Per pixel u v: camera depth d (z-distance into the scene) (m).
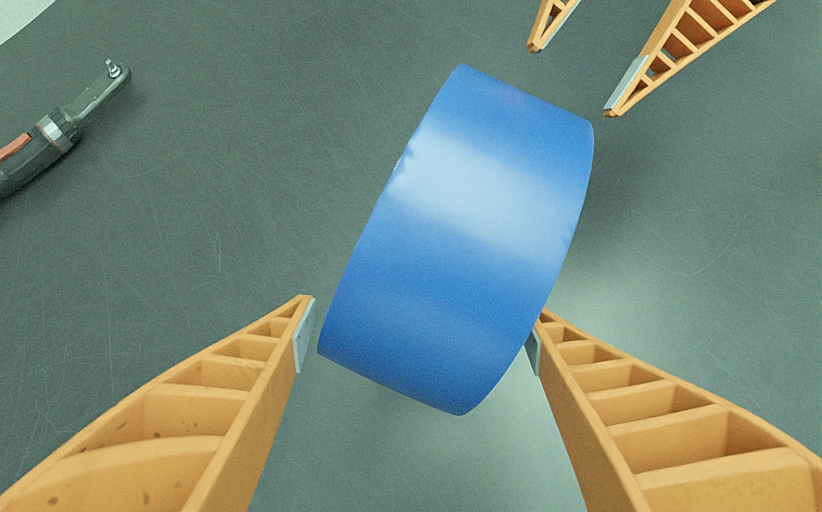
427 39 0.477
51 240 0.287
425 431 0.234
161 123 0.382
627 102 0.196
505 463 0.222
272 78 0.430
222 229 0.321
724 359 0.266
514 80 0.445
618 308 0.299
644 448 0.068
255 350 0.095
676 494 0.056
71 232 0.294
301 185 0.356
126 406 0.066
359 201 0.351
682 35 0.206
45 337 0.245
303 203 0.345
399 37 0.477
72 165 0.336
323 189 0.356
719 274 0.314
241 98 0.411
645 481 0.057
